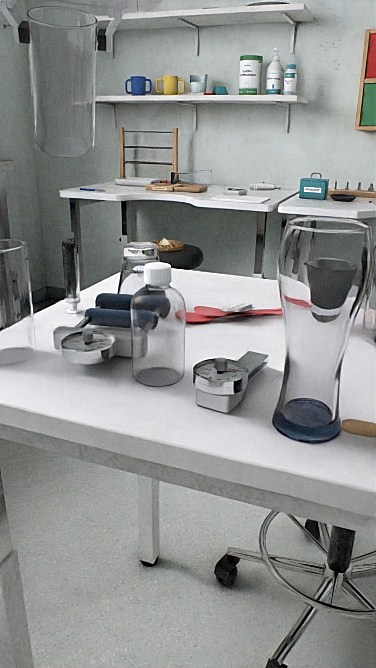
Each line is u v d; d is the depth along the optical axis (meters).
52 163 2.997
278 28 2.345
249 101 2.317
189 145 2.675
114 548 1.366
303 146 2.478
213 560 1.334
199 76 2.480
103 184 2.625
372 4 2.183
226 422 0.527
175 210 2.822
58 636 1.122
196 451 0.484
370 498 0.434
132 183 2.568
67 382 0.603
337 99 2.357
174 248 2.272
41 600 1.209
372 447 0.489
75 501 1.536
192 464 0.490
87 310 0.756
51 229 3.150
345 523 0.496
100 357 0.615
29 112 2.908
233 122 2.557
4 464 1.696
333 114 2.384
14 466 1.687
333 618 1.176
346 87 2.327
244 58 2.302
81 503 1.528
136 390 0.588
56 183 3.031
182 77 2.572
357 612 0.968
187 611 1.190
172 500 1.549
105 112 2.778
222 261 2.822
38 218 3.128
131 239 2.977
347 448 0.487
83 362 0.611
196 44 2.483
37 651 1.088
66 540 1.389
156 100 2.396
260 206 2.044
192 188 2.344
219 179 2.678
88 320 0.741
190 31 2.485
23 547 1.362
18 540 1.385
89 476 1.648
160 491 1.586
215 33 2.448
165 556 1.344
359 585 1.264
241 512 1.505
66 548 1.363
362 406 0.562
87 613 1.179
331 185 2.491
